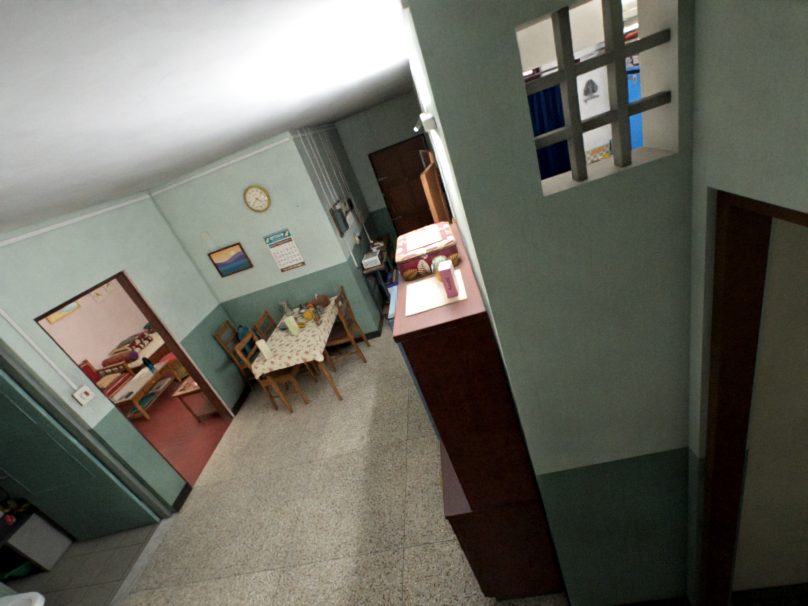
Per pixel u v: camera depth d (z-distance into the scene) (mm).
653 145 924
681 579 1670
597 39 1907
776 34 577
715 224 863
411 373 2610
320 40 1084
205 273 4723
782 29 566
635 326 1057
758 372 1117
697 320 1008
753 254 853
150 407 5620
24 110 748
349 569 2489
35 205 2075
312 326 4219
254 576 2680
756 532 1487
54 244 3112
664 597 1748
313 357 3778
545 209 910
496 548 1796
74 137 1072
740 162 715
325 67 1487
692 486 1337
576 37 1907
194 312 4435
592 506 1447
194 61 851
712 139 769
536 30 1899
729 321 938
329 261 4583
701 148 807
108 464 3142
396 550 2490
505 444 1456
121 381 5979
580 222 922
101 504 3338
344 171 5765
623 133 844
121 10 536
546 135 854
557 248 956
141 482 3305
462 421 1406
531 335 1084
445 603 2133
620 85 800
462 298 1272
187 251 4588
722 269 883
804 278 970
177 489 3566
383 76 2527
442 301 1303
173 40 701
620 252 955
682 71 766
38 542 3389
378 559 2480
